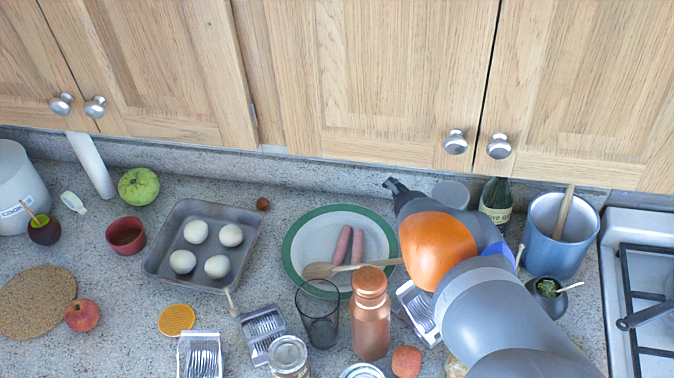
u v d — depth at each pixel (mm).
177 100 951
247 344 1190
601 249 1364
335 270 1341
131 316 1338
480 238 993
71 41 897
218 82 898
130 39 871
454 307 813
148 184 1495
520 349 669
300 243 1420
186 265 1375
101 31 879
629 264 1348
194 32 835
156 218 1515
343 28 781
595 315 1262
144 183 1493
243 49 867
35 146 1646
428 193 1455
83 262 1443
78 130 1055
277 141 1000
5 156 1432
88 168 1475
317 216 1462
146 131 1019
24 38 912
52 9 857
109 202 1561
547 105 812
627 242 1342
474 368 668
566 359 673
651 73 738
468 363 805
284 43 818
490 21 728
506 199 1282
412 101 852
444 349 1237
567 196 1274
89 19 866
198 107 957
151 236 1479
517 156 886
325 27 792
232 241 1410
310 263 1390
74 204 1515
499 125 848
